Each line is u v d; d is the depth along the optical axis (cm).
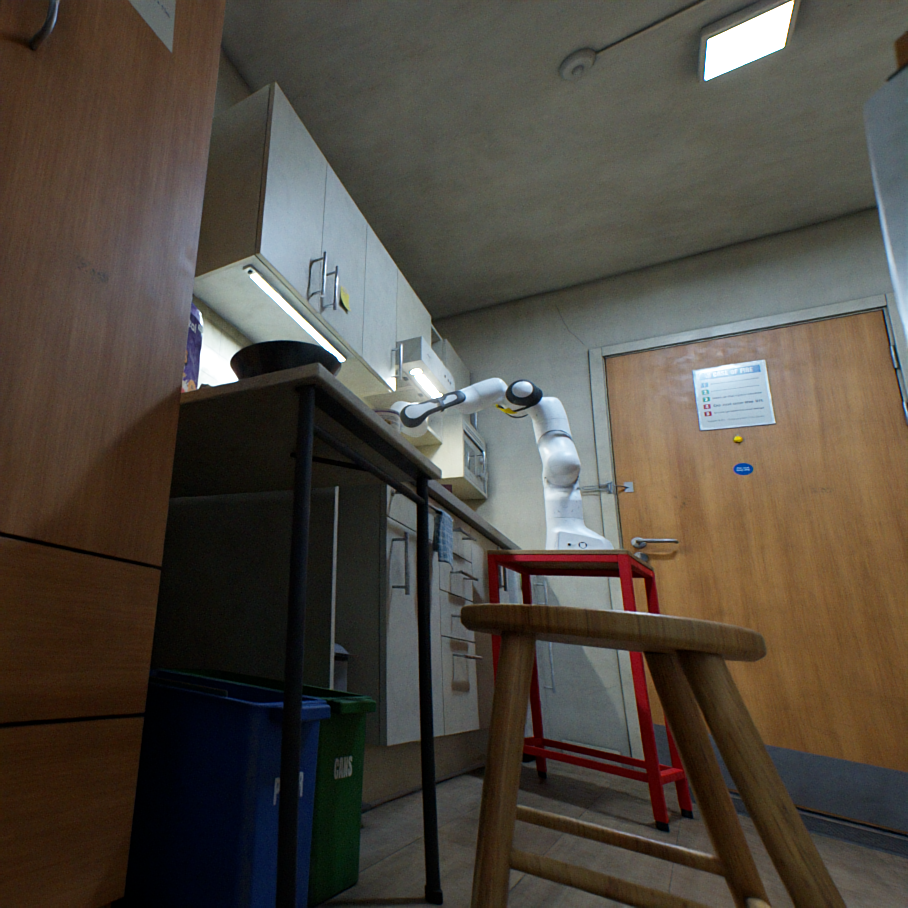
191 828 78.7
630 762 204.7
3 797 58.4
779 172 261.2
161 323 84.1
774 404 276.6
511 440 336.9
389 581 155.4
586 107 235.9
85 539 69.3
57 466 66.9
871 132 40.9
